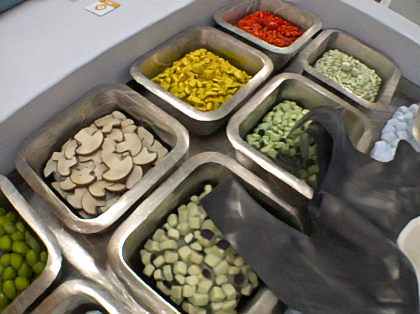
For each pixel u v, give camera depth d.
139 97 0.387
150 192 0.374
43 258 0.296
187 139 0.357
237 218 0.291
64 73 0.340
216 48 0.498
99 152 0.363
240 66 0.490
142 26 0.402
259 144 0.395
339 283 0.264
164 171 0.331
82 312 0.288
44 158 0.364
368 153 0.455
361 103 0.422
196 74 0.450
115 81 0.423
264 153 0.389
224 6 0.534
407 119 0.475
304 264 0.284
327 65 0.497
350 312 0.243
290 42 0.536
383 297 0.228
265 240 0.286
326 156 0.346
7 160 0.332
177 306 0.307
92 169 0.349
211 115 0.381
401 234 0.285
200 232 0.307
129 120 0.406
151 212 0.304
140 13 0.421
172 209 0.346
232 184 0.309
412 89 0.534
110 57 0.385
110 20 0.406
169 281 0.302
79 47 0.368
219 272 0.299
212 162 0.344
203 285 0.286
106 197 0.341
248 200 0.301
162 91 0.396
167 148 0.400
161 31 0.438
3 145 0.315
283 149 0.386
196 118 0.377
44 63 0.348
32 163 0.339
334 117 0.330
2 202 0.330
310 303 0.263
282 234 0.293
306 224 0.311
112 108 0.417
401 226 0.290
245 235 0.285
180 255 0.305
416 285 0.226
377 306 0.228
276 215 0.337
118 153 0.369
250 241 0.283
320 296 0.266
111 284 0.319
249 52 0.462
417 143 0.403
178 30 0.470
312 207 0.294
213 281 0.297
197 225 0.323
